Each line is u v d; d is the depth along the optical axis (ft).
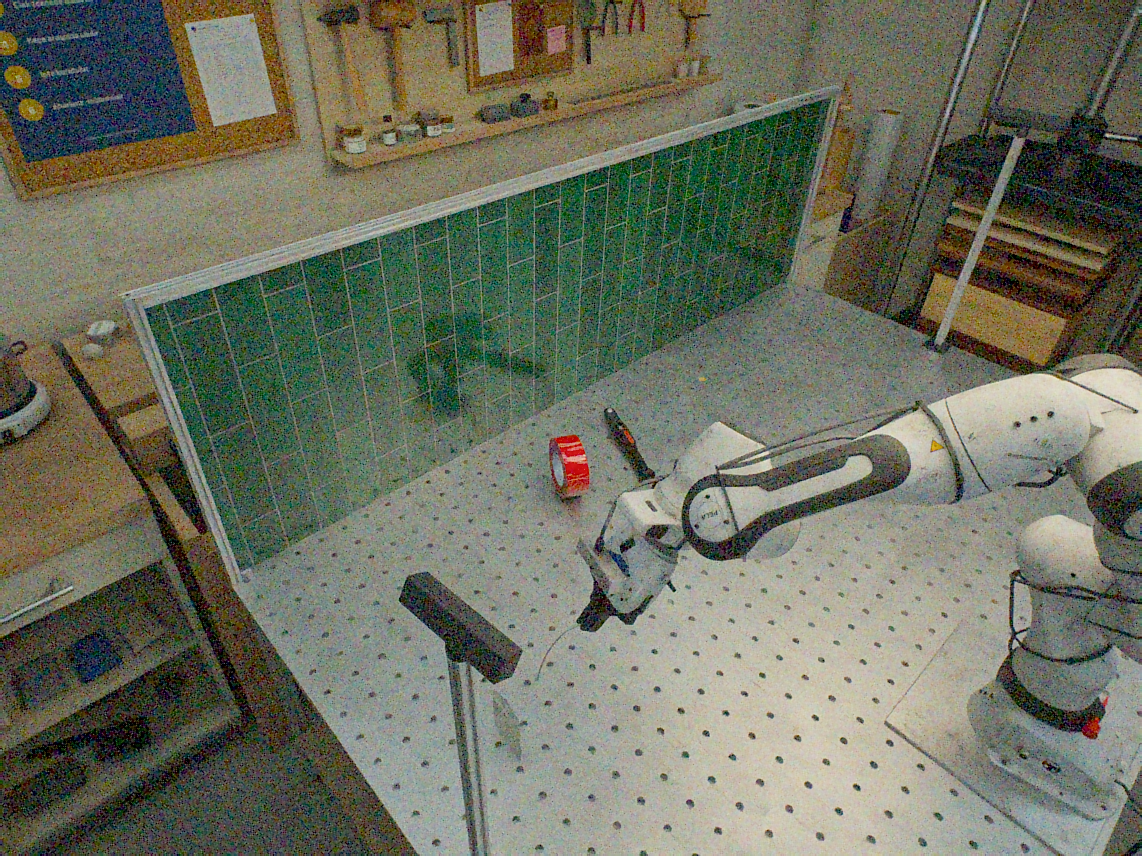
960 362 6.707
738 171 6.310
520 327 5.306
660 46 8.726
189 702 6.078
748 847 3.374
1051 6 8.530
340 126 6.499
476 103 7.350
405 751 3.695
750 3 9.557
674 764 3.675
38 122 5.038
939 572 4.713
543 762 3.667
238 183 6.185
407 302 4.487
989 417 2.435
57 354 5.844
